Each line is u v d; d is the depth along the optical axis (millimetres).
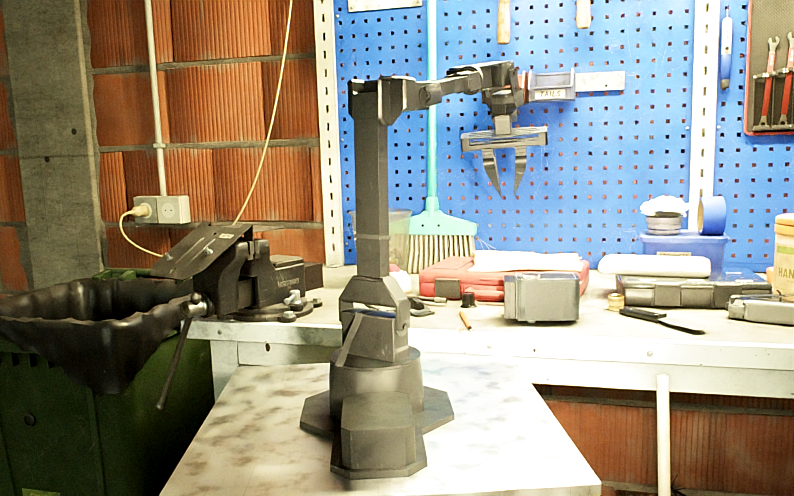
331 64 1937
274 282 1393
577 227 1834
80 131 2247
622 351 1166
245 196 2141
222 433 884
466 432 866
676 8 1684
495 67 1114
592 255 1834
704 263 1420
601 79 1751
